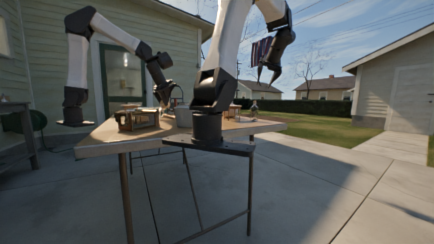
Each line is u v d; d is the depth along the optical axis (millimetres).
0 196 1133
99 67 2783
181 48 3550
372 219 975
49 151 2261
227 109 283
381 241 806
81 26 491
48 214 981
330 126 5119
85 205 1098
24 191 1220
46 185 1331
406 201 1147
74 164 1821
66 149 2340
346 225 935
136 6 2926
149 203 1165
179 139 319
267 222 988
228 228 941
